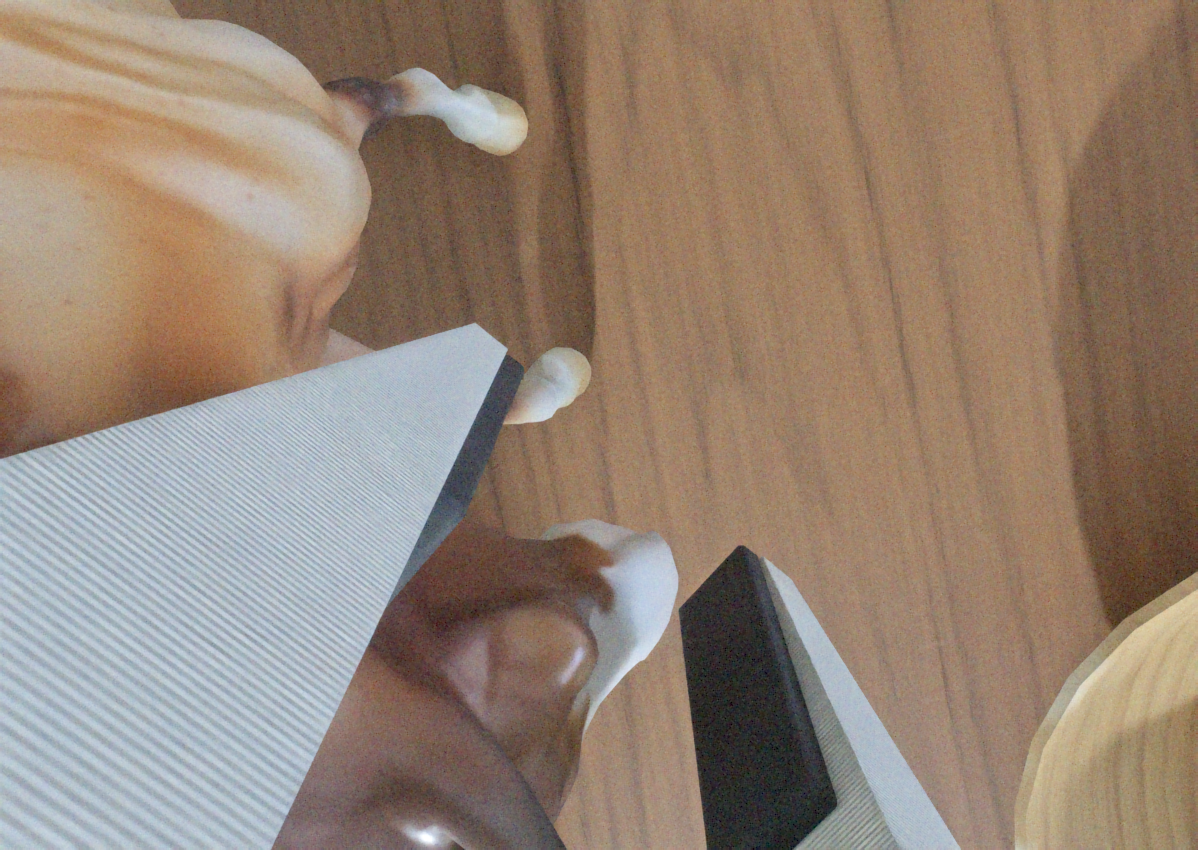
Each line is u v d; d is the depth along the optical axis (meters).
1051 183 0.178
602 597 0.086
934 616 0.201
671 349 0.202
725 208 0.193
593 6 0.191
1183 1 0.167
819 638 0.072
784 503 0.203
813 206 0.189
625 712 0.223
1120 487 0.187
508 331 0.210
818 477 0.200
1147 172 0.174
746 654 0.068
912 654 0.204
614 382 0.207
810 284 0.192
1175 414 0.181
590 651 0.070
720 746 0.062
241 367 0.090
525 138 0.200
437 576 0.073
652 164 0.195
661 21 0.188
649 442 0.208
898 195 0.185
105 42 0.099
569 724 0.070
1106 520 0.189
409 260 0.212
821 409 0.197
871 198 0.186
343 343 0.148
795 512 0.203
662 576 0.093
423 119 0.204
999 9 0.174
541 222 0.203
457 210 0.207
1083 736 0.177
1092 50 0.172
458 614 0.070
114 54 0.098
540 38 0.195
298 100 0.117
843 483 0.199
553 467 0.214
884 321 0.190
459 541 0.080
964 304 0.186
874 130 0.183
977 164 0.180
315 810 0.058
